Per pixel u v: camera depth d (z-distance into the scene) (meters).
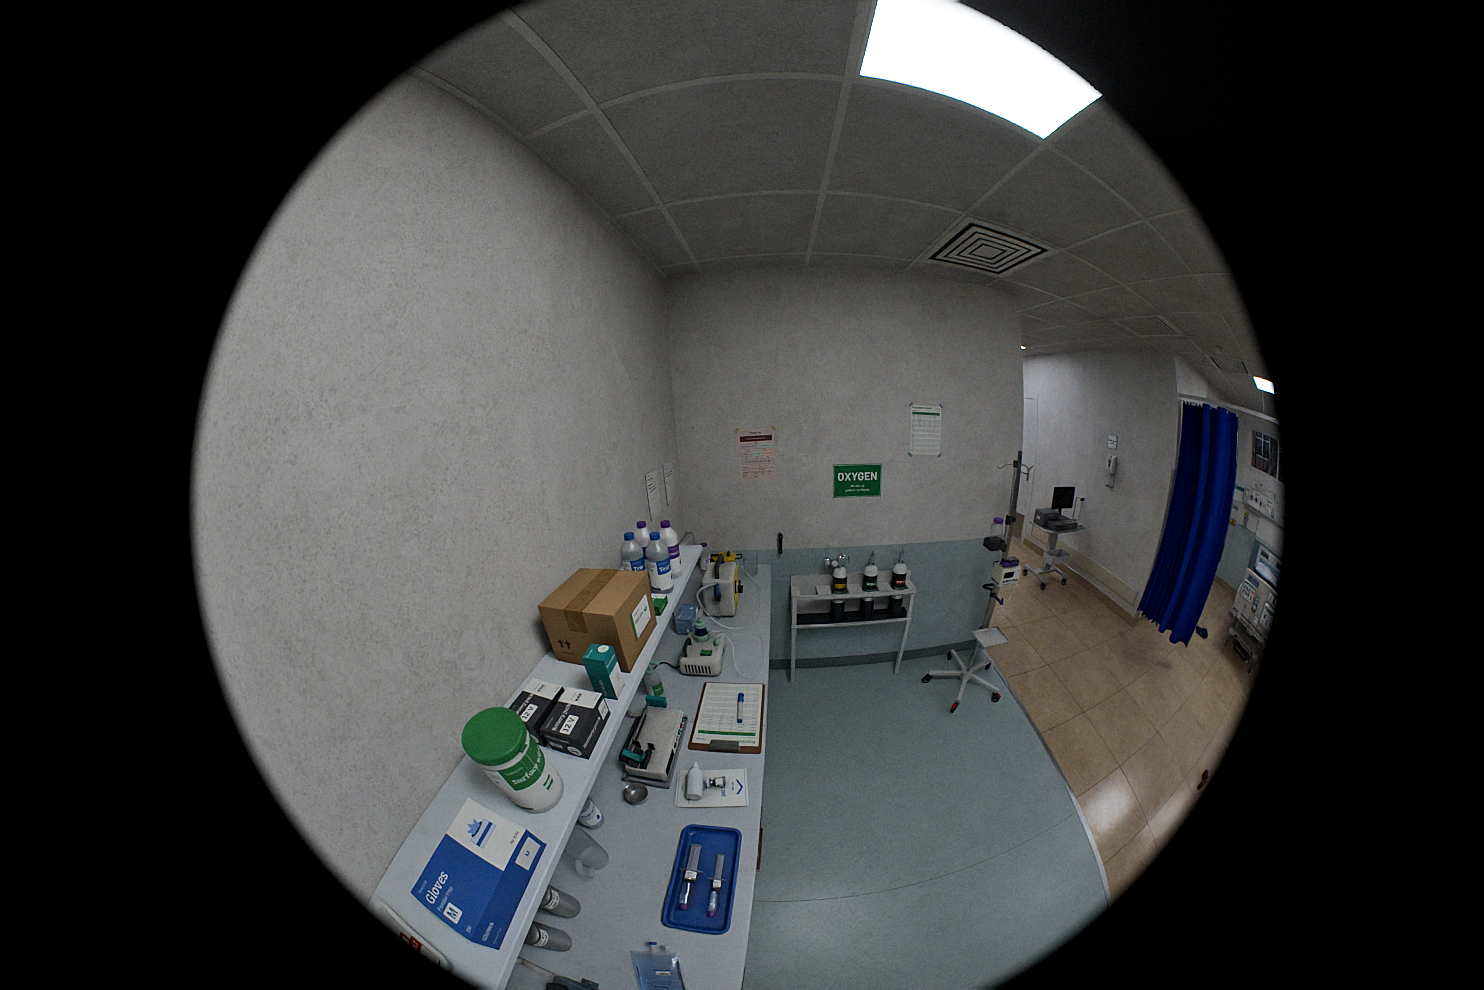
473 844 0.183
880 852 0.917
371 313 0.240
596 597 0.690
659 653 1.360
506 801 0.315
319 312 0.136
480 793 0.311
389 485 0.336
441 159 0.208
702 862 0.506
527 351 0.674
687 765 0.821
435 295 0.365
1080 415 2.478
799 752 1.640
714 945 0.266
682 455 2.014
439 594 0.430
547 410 0.781
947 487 1.896
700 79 0.319
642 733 0.868
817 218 1.066
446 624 0.434
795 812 1.248
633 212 0.939
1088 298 1.042
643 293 1.397
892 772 1.379
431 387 0.409
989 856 0.647
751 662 1.286
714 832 0.595
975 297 1.526
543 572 0.755
